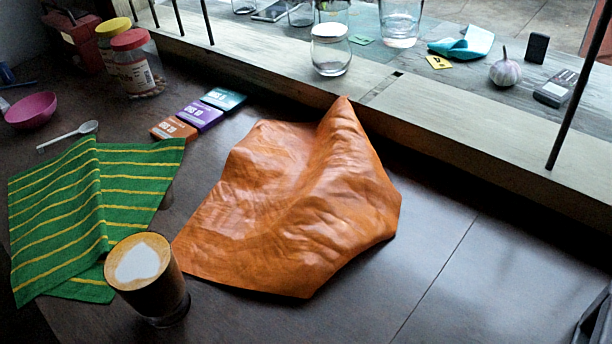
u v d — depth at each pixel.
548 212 0.583
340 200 0.509
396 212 0.523
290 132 0.686
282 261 0.465
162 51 1.152
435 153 0.568
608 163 0.469
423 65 0.726
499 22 3.074
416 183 0.575
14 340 1.379
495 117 0.560
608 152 0.484
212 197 0.588
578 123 0.565
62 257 0.524
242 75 0.787
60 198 0.611
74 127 0.780
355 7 0.971
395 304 0.439
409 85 0.641
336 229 0.480
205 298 0.466
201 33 0.887
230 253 0.507
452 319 0.417
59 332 0.441
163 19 0.992
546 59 0.716
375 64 0.702
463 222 0.514
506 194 0.622
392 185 0.539
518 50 0.749
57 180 0.643
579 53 2.580
